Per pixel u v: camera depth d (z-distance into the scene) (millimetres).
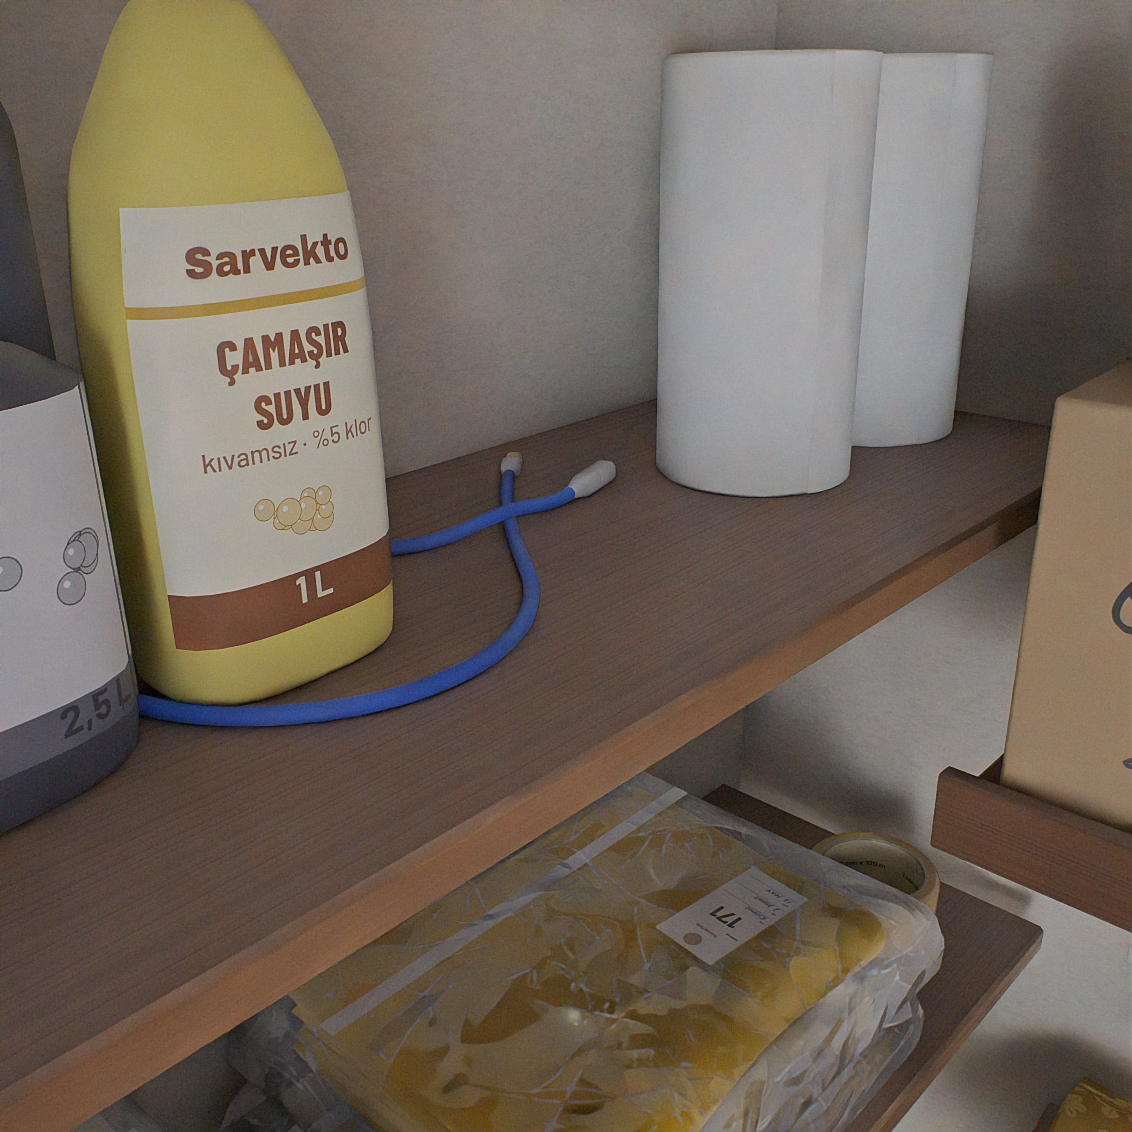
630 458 710
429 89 640
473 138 671
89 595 355
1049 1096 953
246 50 365
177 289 364
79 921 317
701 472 642
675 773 1005
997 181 772
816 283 595
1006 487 647
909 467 684
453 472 690
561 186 731
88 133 366
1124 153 715
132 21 359
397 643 475
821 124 566
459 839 353
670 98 593
